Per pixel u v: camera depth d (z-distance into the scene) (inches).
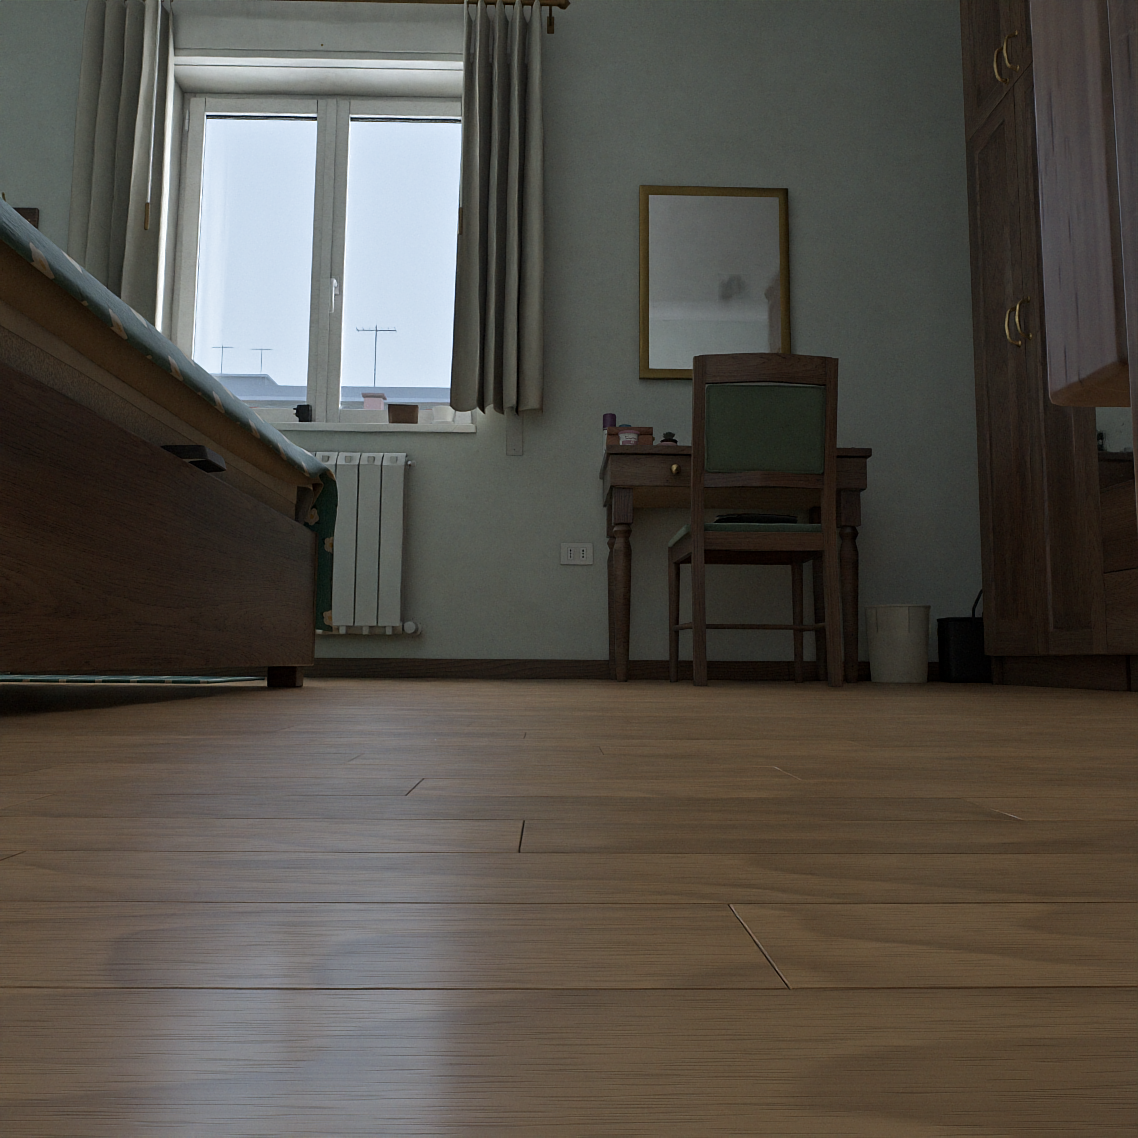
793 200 141.74
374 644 133.70
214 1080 6.01
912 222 141.85
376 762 24.58
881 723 41.63
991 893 11.04
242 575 70.20
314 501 92.02
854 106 143.47
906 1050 6.55
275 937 9.11
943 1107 5.71
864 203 141.97
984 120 118.52
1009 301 112.10
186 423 63.21
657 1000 7.50
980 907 10.41
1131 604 87.58
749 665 134.25
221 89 147.47
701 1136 5.35
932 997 7.60
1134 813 16.98
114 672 132.01
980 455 119.02
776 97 143.31
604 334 138.97
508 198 134.66
